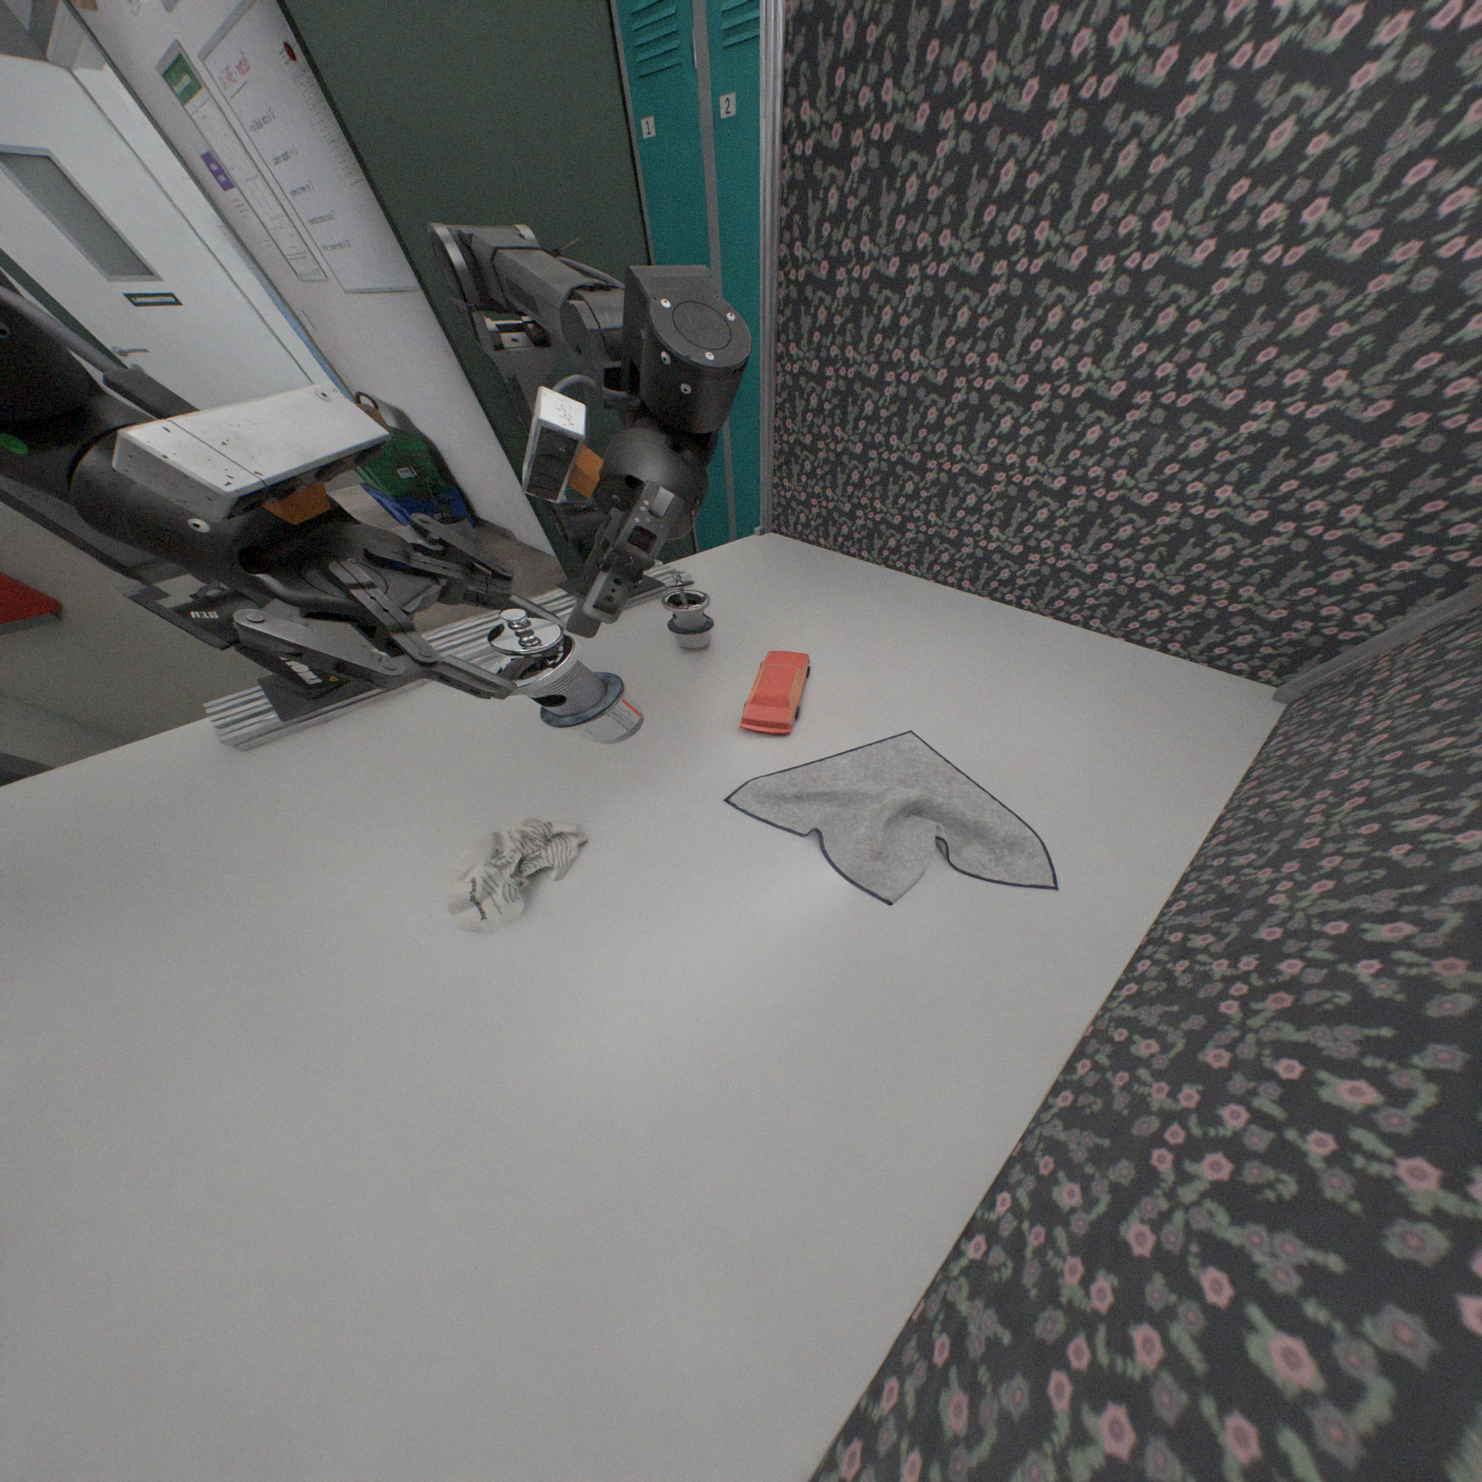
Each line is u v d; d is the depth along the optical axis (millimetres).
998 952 355
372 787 486
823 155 494
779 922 375
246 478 144
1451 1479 100
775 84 470
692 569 849
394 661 206
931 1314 224
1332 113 312
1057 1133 261
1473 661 348
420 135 1007
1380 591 457
